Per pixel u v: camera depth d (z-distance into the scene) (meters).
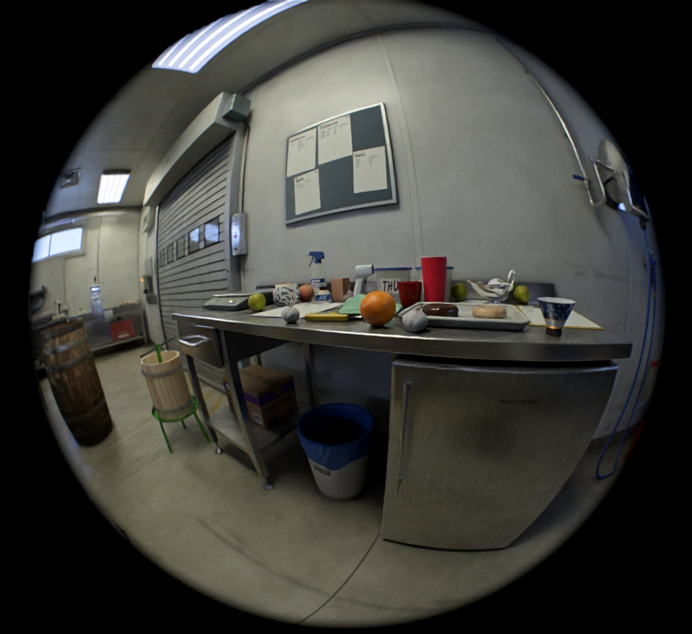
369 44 0.768
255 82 1.237
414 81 0.768
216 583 0.209
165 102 0.962
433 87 0.736
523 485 0.326
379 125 0.913
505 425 0.354
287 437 1.351
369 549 0.543
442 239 0.924
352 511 0.769
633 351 0.423
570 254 0.638
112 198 2.133
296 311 0.587
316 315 0.596
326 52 0.918
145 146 1.507
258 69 1.062
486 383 0.368
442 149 0.828
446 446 0.421
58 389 0.432
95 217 2.085
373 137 0.943
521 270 0.777
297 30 0.632
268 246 1.399
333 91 0.992
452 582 0.267
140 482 0.619
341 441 1.065
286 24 0.523
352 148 1.006
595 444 0.540
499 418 0.360
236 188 1.452
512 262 0.792
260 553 0.479
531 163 0.636
